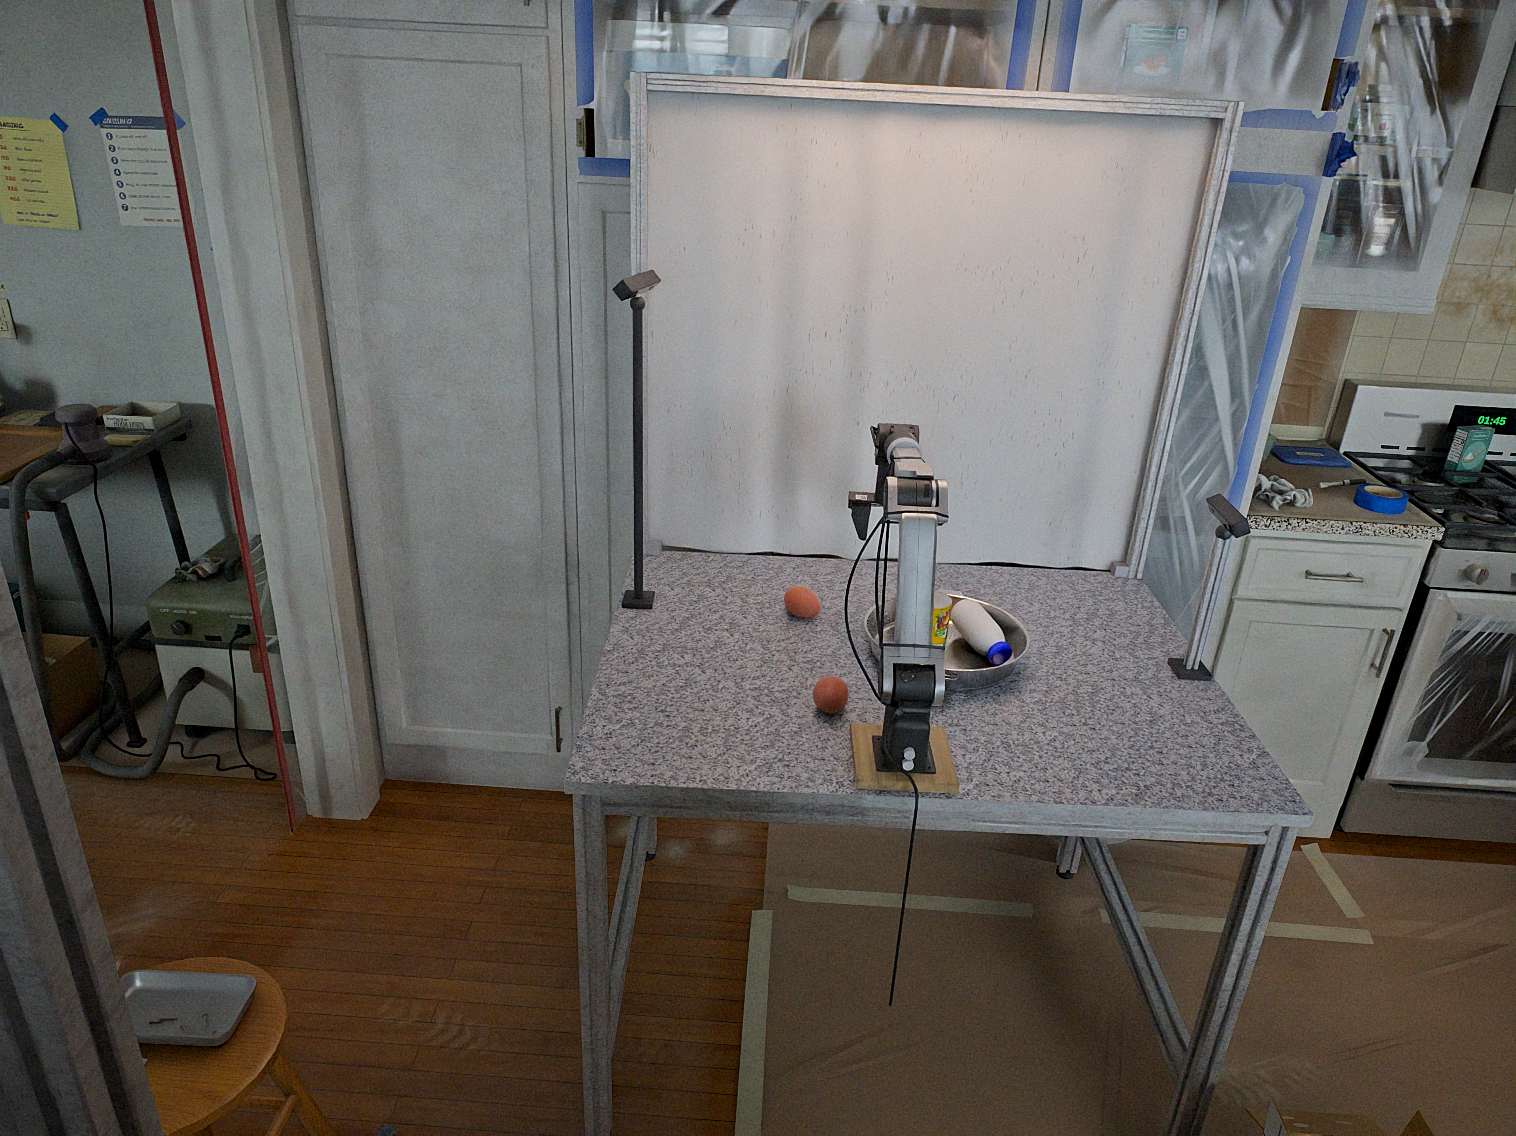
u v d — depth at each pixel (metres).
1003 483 2.266
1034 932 2.450
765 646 1.947
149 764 2.759
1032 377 2.166
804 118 1.958
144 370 3.080
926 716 1.564
